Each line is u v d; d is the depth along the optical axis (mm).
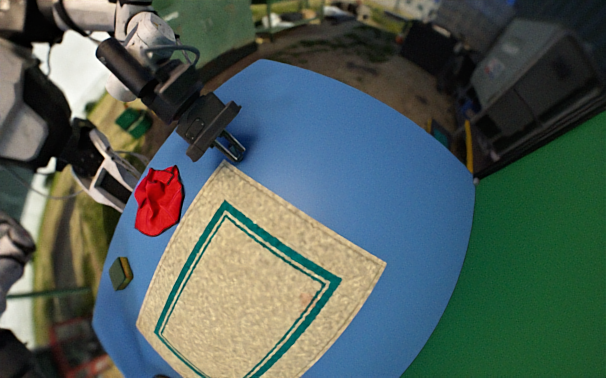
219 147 239
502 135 646
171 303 202
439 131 986
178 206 262
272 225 266
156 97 125
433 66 1636
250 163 304
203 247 247
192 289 220
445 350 129
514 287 81
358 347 197
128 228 245
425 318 208
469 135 710
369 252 258
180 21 611
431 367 122
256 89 376
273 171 300
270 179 295
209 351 176
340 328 210
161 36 81
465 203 290
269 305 223
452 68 1315
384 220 276
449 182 306
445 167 319
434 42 1255
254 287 232
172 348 160
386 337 201
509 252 125
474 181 304
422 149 331
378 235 267
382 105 370
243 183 287
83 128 150
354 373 173
